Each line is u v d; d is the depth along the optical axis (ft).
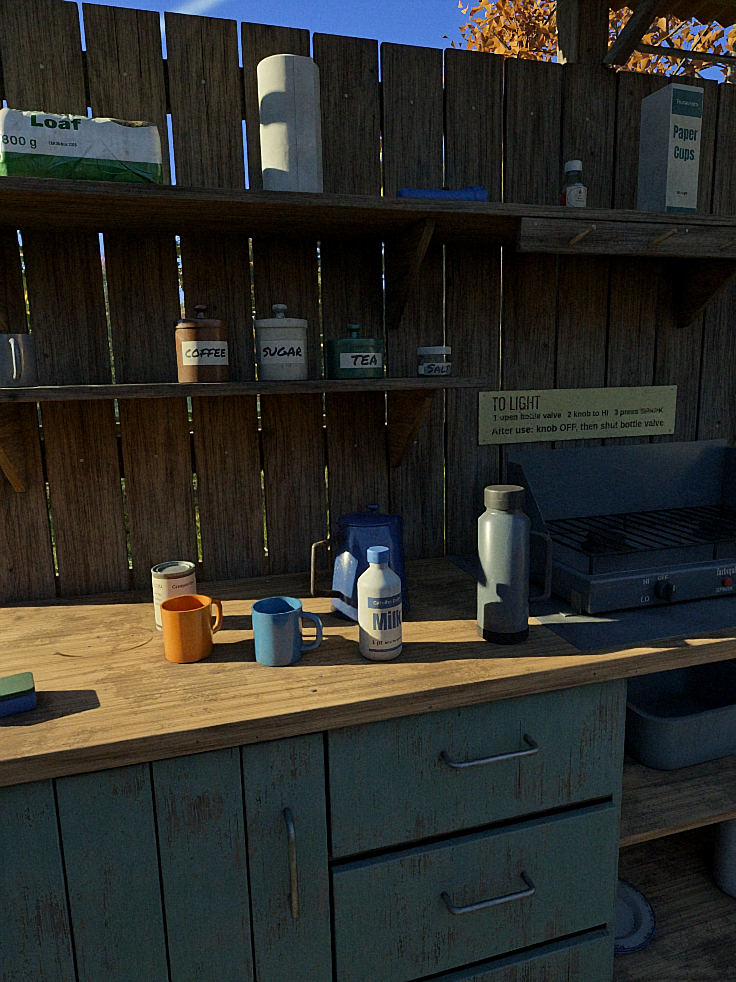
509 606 3.455
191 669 3.295
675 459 5.077
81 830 2.741
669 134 4.345
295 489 4.844
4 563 4.369
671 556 4.220
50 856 2.723
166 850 2.860
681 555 4.237
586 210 4.105
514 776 3.323
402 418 4.638
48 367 4.252
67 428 4.343
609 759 3.480
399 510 5.105
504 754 3.132
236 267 4.475
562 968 3.628
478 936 3.425
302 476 4.843
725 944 4.463
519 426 5.264
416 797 3.178
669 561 4.113
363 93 4.524
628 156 5.167
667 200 4.419
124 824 2.789
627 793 4.123
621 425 5.531
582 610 3.964
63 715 2.872
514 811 3.359
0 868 2.673
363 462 4.958
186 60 4.186
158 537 4.620
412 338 4.908
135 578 4.621
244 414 4.651
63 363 4.273
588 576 3.869
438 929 3.344
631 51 4.778
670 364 5.588
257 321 3.757
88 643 3.650
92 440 4.398
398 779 3.133
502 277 5.071
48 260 4.153
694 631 3.612
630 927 4.579
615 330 5.388
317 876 3.096
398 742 3.100
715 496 5.245
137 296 4.329
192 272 4.401
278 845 3.012
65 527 4.439
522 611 3.488
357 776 3.067
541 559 4.304
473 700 3.106
